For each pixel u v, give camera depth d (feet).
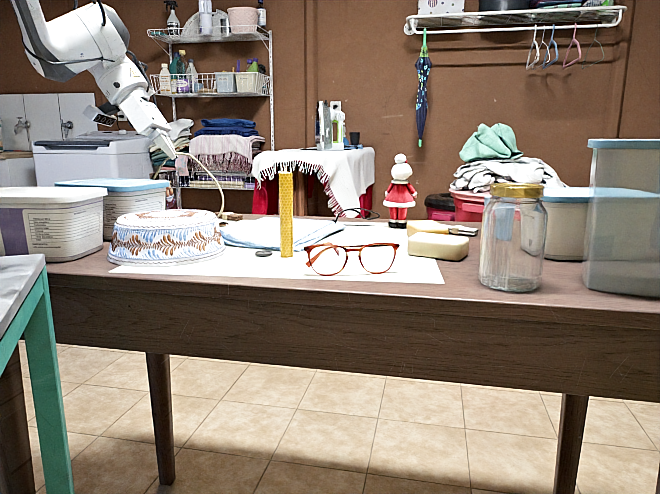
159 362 4.301
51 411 2.251
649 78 9.917
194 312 2.360
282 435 5.376
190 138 12.185
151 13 11.717
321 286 2.107
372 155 10.714
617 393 2.032
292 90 11.424
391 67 10.874
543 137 10.547
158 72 11.992
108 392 6.267
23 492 2.871
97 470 4.802
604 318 1.853
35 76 12.689
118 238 2.473
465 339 2.115
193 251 2.476
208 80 11.780
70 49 2.939
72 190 2.696
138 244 2.412
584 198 2.451
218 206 12.417
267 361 2.335
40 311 2.150
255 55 11.427
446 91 10.747
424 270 2.362
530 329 2.049
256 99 11.641
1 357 1.401
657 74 9.874
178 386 6.424
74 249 2.517
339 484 4.619
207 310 2.343
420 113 9.879
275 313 2.273
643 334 1.962
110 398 6.123
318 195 11.828
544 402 6.059
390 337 2.183
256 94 11.093
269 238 2.850
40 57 2.878
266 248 2.786
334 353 2.255
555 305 1.884
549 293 2.022
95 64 3.136
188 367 6.952
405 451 5.107
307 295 2.080
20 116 12.990
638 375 2.000
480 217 7.751
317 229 3.138
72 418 5.685
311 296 2.077
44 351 2.189
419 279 2.212
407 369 2.199
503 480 4.678
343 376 6.702
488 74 10.505
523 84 10.408
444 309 1.972
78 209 2.506
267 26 11.232
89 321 2.496
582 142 10.413
